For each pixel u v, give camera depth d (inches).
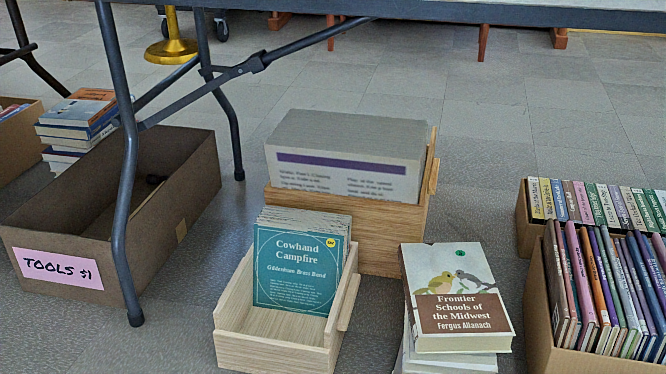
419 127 47.03
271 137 45.36
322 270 43.67
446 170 65.34
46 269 45.81
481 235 54.72
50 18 120.75
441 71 92.65
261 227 43.78
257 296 45.62
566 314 33.62
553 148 69.79
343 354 42.27
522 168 65.65
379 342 43.25
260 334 43.38
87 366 41.42
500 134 73.11
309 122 47.85
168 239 51.59
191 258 51.95
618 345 33.88
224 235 54.92
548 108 79.97
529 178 55.39
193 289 48.40
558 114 78.24
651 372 33.32
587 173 64.62
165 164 62.57
